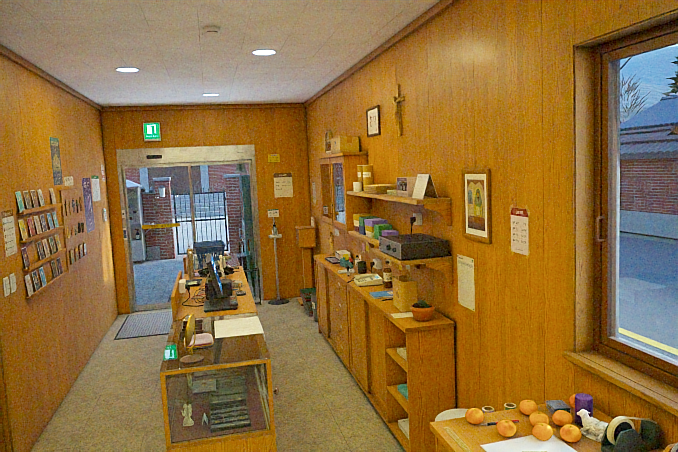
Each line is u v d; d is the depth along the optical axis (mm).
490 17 2635
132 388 4731
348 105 5362
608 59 2010
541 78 2271
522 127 2433
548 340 2349
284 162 7630
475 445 1827
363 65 4719
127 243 7253
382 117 4355
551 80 2206
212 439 2633
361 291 4161
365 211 4863
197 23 3340
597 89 2064
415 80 3624
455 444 1839
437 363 3259
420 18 3394
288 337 5976
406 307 3512
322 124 6624
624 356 2021
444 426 1969
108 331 6526
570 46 2067
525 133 2413
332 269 5116
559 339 2272
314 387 4576
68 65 4383
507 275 2646
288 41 3921
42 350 4111
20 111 3992
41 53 3925
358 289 4233
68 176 5223
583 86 2073
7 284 3479
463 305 3144
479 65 2772
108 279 6806
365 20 3451
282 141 7598
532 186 2388
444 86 3193
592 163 2112
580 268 2142
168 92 6067
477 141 2848
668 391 1779
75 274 5232
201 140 7345
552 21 2173
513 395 2666
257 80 5545
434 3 3150
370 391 4200
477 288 2961
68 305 4912
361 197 4774
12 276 3583
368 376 4178
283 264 7756
